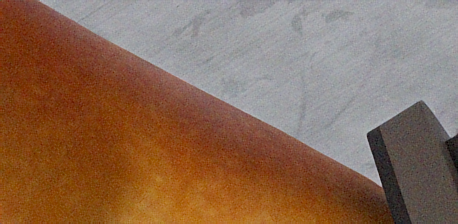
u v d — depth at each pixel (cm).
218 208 11.8
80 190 11.1
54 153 11.1
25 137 11.0
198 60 166.3
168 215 11.5
